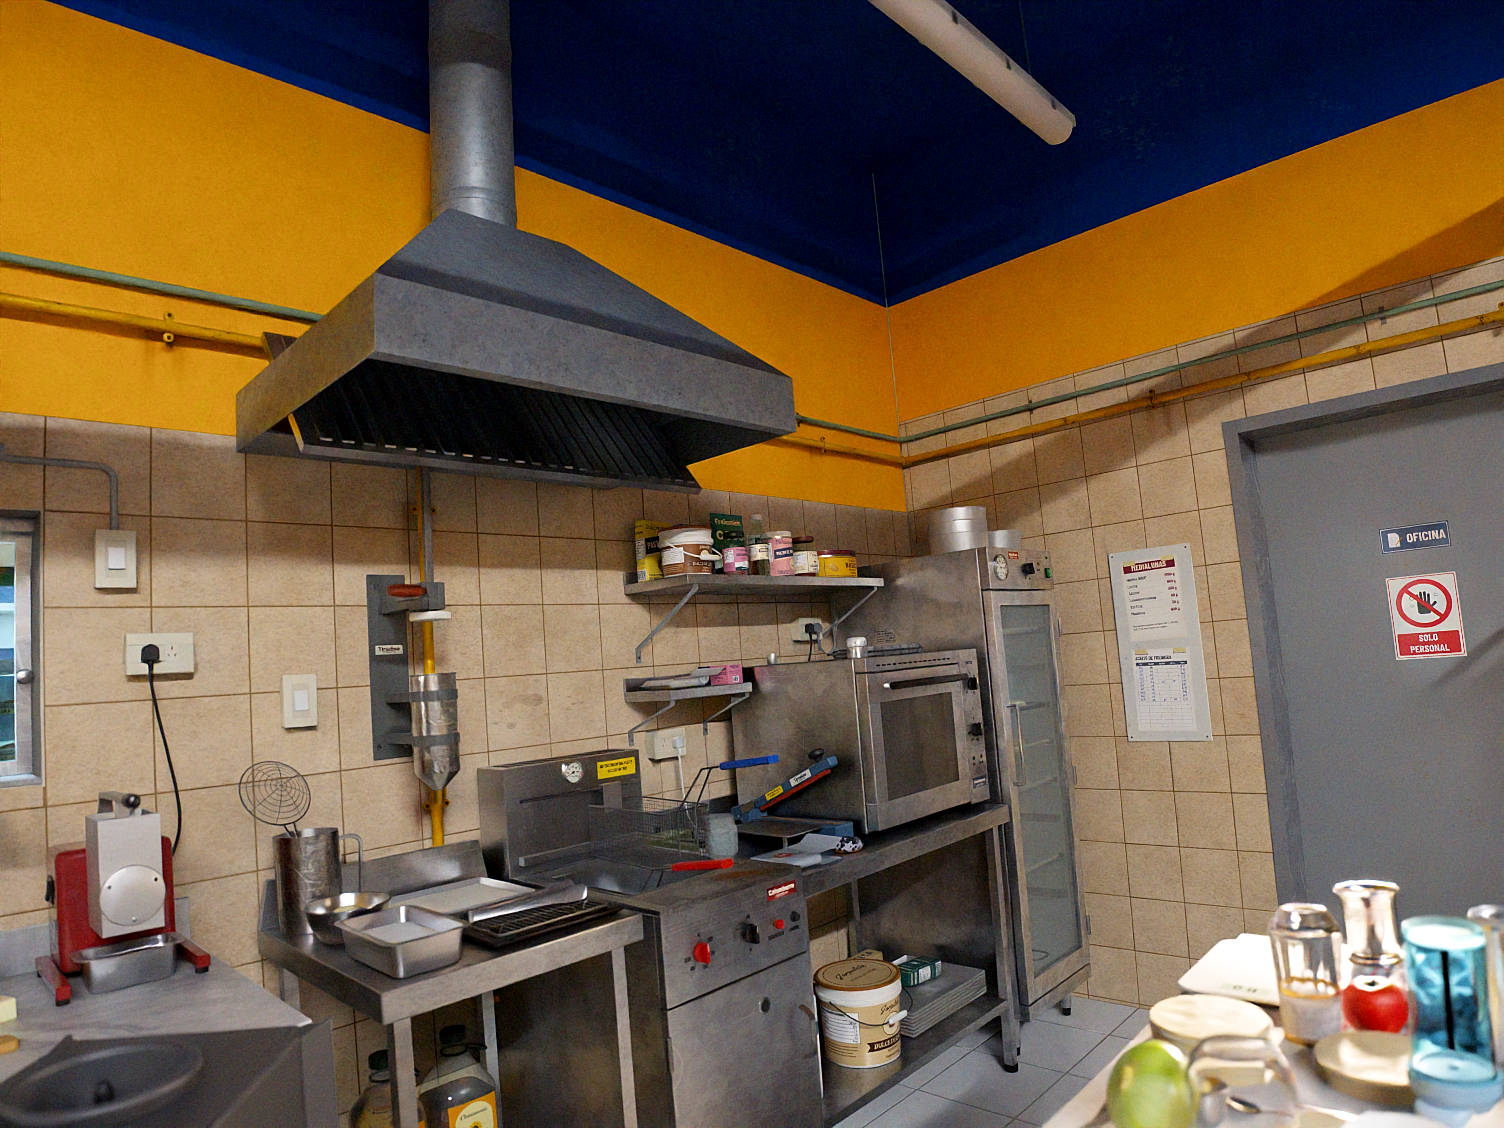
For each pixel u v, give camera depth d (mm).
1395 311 2685
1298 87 2900
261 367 2096
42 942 1618
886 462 3927
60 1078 908
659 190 3131
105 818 1580
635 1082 1866
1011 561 3145
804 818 2662
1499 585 2666
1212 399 3098
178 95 2017
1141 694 3247
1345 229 2808
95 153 1879
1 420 1706
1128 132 3313
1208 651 3095
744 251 3420
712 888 1976
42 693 1706
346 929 1581
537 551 2589
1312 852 3019
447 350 1591
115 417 1860
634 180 3050
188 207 2011
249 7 2158
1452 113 2593
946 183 3874
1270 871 2934
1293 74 2910
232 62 2115
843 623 3451
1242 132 3029
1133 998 3240
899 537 3919
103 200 1883
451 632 2365
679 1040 1810
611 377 1856
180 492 1934
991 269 3717
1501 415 2666
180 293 1957
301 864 1809
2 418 1708
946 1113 2608
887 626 3309
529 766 2303
